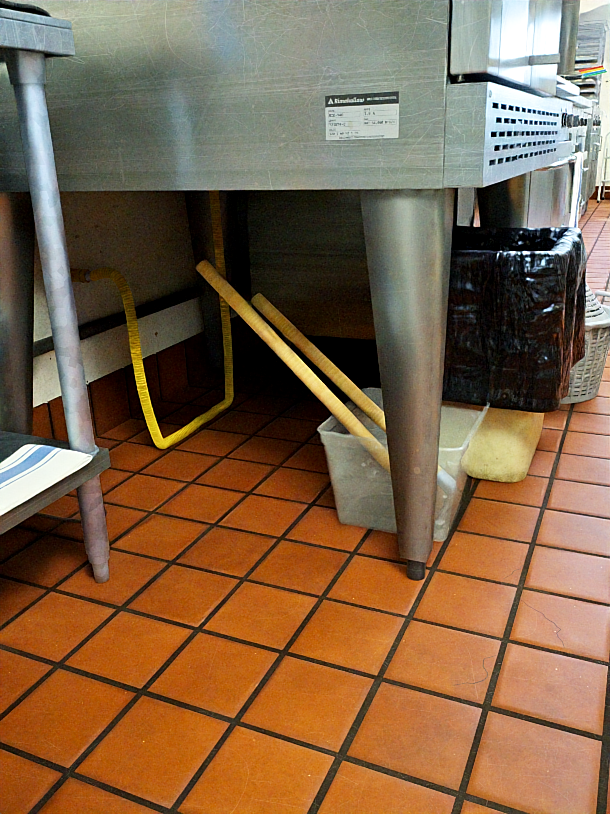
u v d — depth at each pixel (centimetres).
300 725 96.7
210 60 109.8
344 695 101.7
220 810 84.8
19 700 103.1
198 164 116.2
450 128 99.2
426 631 114.3
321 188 109.2
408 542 124.6
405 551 125.5
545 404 145.8
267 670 107.2
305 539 142.0
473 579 127.3
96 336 193.0
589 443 181.2
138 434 197.0
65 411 118.5
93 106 120.6
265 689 103.3
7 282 145.9
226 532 145.6
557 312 141.1
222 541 142.3
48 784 89.1
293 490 162.1
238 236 255.2
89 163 124.6
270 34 104.8
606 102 800.6
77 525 150.3
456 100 97.7
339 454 179.9
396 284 110.5
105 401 198.0
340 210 212.0
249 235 226.7
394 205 106.7
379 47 99.3
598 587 123.8
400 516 123.6
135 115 118.0
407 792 86.3
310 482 165.6
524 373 145.4
